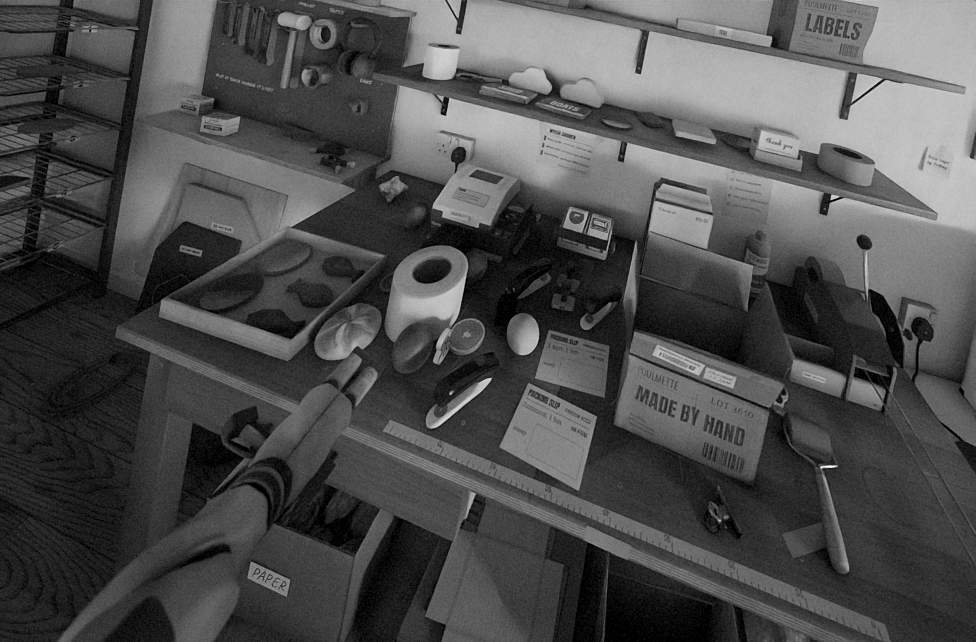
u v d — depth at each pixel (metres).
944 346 1.043
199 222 1.393
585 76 1.209
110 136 1.524
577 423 0.631
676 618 0.795
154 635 0.223
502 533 0.830
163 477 0.681
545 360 0.728
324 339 0.657
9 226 1.494
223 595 0.273
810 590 0.491
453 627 0.699
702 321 0.795
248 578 0.733
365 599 0.787
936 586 0.518
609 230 1.074
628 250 1.108
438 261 0.816
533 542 0.826
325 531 0.804
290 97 1.352
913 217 1.057
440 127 1.290
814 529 0.553
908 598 0.501
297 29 1.301
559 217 1.221
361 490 0.592
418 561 0.851
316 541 0.717
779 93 1.115
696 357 0.576
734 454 0.596
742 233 1.130
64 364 1.231
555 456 0.580
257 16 1.358
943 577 0.528
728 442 0.598
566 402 0.660
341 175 1.143
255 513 0.321
